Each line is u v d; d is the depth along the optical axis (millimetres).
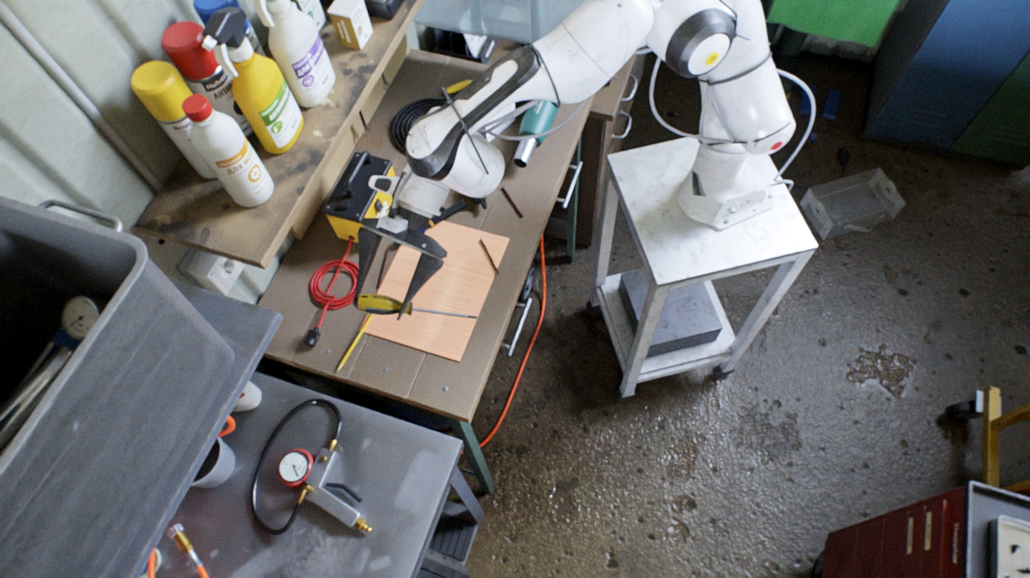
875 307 2344
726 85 1145
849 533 1695
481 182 1052
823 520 2020
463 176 1020
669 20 950
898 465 2087
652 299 1526
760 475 2091
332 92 1171
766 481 2081
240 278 1394
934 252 2438
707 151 1362
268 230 1038
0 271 840
